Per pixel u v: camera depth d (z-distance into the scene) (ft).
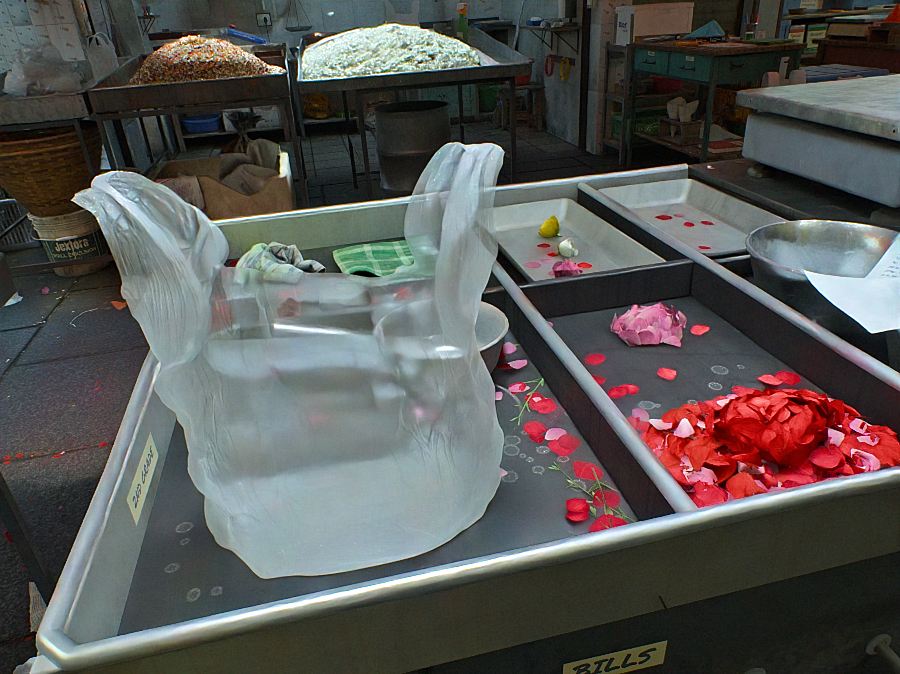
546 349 1.972
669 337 2.198
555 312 2.427
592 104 15.831
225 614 1.089
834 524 1.322
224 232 3.164
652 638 1.430
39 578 3.595
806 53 19.888
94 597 1.226
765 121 3.111
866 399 1.747
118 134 14.087
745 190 3.121
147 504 1.603
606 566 1.222
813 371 1.929
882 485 1.291
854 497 1.297
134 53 18.015
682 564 1.270
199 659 1.095
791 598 1.481
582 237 3.183
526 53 19.825
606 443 1.613
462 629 1.211
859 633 1.615
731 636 1.495
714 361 2.096
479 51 11.319
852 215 2.696
